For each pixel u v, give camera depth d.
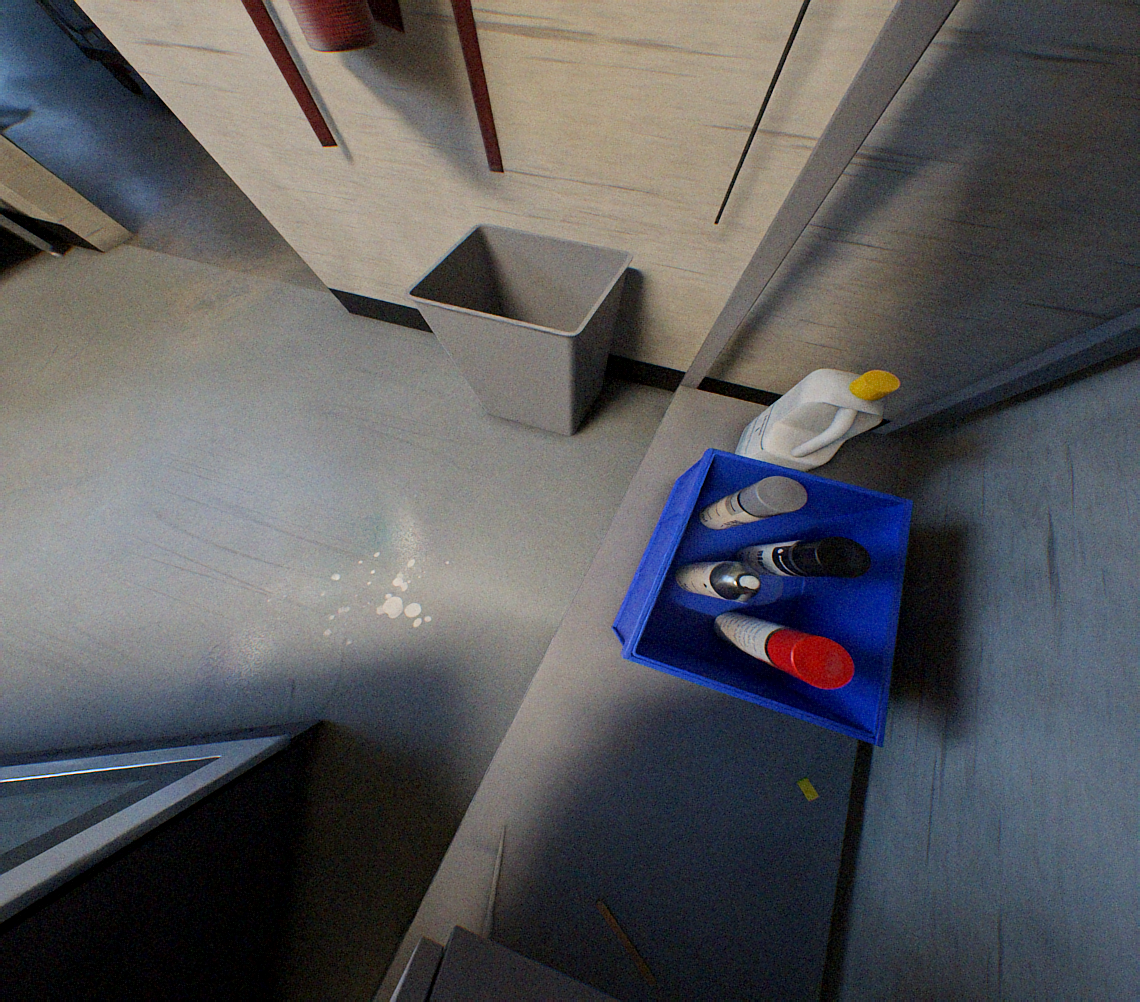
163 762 0.496
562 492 0.816
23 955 0.280
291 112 0.532
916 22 0.246
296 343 1.007
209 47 0.481
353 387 0.942
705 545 0.594
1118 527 0.372
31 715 0.632
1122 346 0.407
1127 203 0.361
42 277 1.120
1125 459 0.393
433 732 0.623
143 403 0.918
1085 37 0.281
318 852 0.557
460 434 0.881
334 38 0.324
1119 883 0.275
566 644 0.534
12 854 0.331
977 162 0.365
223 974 0.414
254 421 0.895
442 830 0.569
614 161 0.465
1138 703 0.307
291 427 0.888
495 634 0.690
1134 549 0.354
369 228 0.710
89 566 0.742
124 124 1.537
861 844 0.454
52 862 0.315
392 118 0.497
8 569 0.739
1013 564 0.446
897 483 0.698
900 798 0.438
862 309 0.557
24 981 0.279
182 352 0.991
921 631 0.513
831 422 0.492
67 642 0.682
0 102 1.620
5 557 0.750
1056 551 0.412
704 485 0.624
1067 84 0.304
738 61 0.349
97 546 0.760
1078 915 0.285
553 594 0.722
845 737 0.487
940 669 0.466
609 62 0.377
